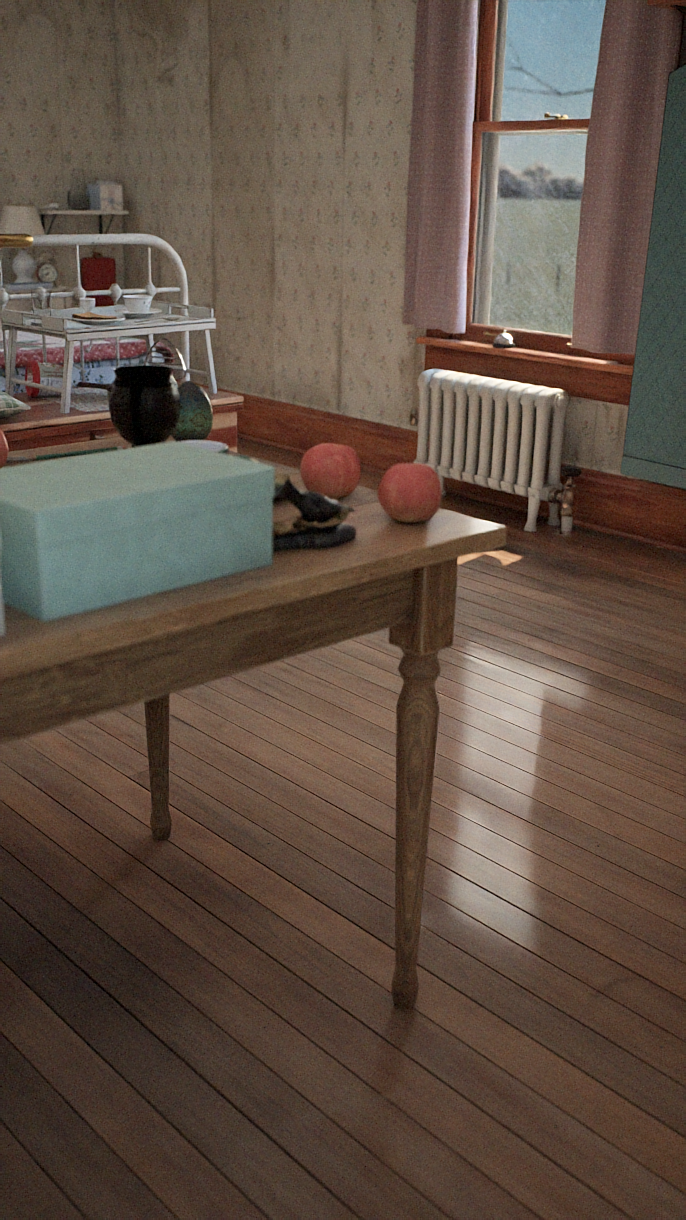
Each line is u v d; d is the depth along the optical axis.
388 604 1.563
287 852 2.244
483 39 4.457
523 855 2.251
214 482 1.309
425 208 4.575
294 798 2.442
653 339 3.955
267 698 2.912
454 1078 1.684
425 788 1.694
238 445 5.704
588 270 4.140
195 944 1.968
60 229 6.071
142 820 2.345
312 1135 1.578
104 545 1.233
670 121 3.758
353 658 3.170
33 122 5.832
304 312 5.385
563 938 2.004
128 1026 1.774
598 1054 1.737
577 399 4.385
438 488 1.563
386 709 2.865
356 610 1.526
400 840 1.728
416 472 1.552
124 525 1.240
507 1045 1.751
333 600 1.493
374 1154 1.550
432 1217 1.456
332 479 1.661
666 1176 1.524
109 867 2.183
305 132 5.138
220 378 5.947
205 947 1.961
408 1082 1.675
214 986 1.866
